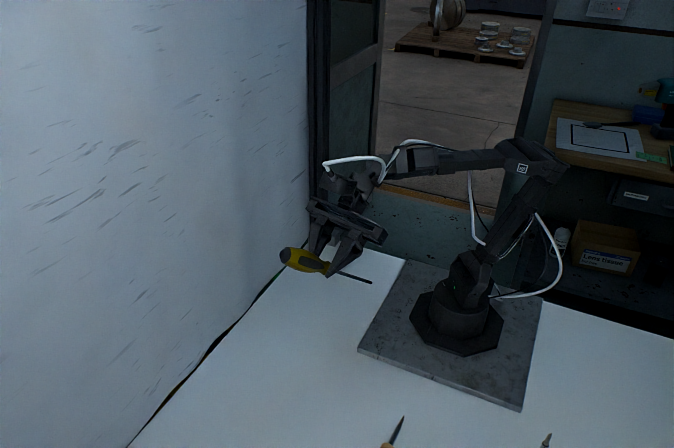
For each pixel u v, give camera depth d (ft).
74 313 2.384
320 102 3.945
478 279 3.433
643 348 3.746
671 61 7.361
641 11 7.196
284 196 4.089
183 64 2.642
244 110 3.256
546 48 7.935
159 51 2.455
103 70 2.198
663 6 7.065
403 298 4.052
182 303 3.171
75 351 2.454
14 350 2.156
